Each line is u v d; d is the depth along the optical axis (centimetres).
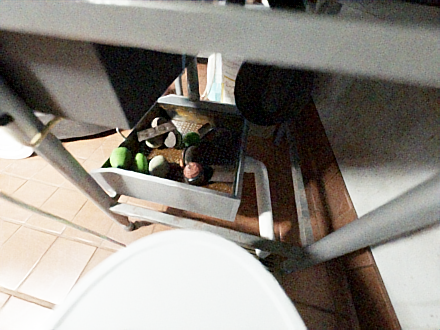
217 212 40.5
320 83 94.2
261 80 37.4
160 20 10.5
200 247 21.3
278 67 28.9
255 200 68.2
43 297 45.3
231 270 19.8
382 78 51.6
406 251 36.7
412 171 38.4
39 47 17.5
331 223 61.8
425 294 32.2
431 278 31.7
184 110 63.3
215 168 49.3
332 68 10.4
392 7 26.6
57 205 62.6
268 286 18.7
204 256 20.7
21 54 18.6
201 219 61.8
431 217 17.5
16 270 49.0
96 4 10.6
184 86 132.6
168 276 19.1
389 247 40.5
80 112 23.5
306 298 47.9
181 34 10.8
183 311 17.2
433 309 30.7
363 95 58.5
